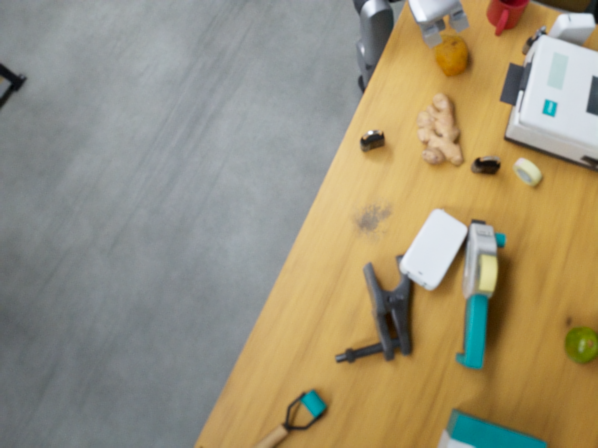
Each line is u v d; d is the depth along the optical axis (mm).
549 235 926
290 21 2251
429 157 982
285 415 800
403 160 1023
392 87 1106
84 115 2078
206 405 1517
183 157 1965
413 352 842
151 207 1870
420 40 1159
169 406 1518
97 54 2225
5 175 1958
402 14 1197
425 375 821
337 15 2252
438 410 789
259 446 756
